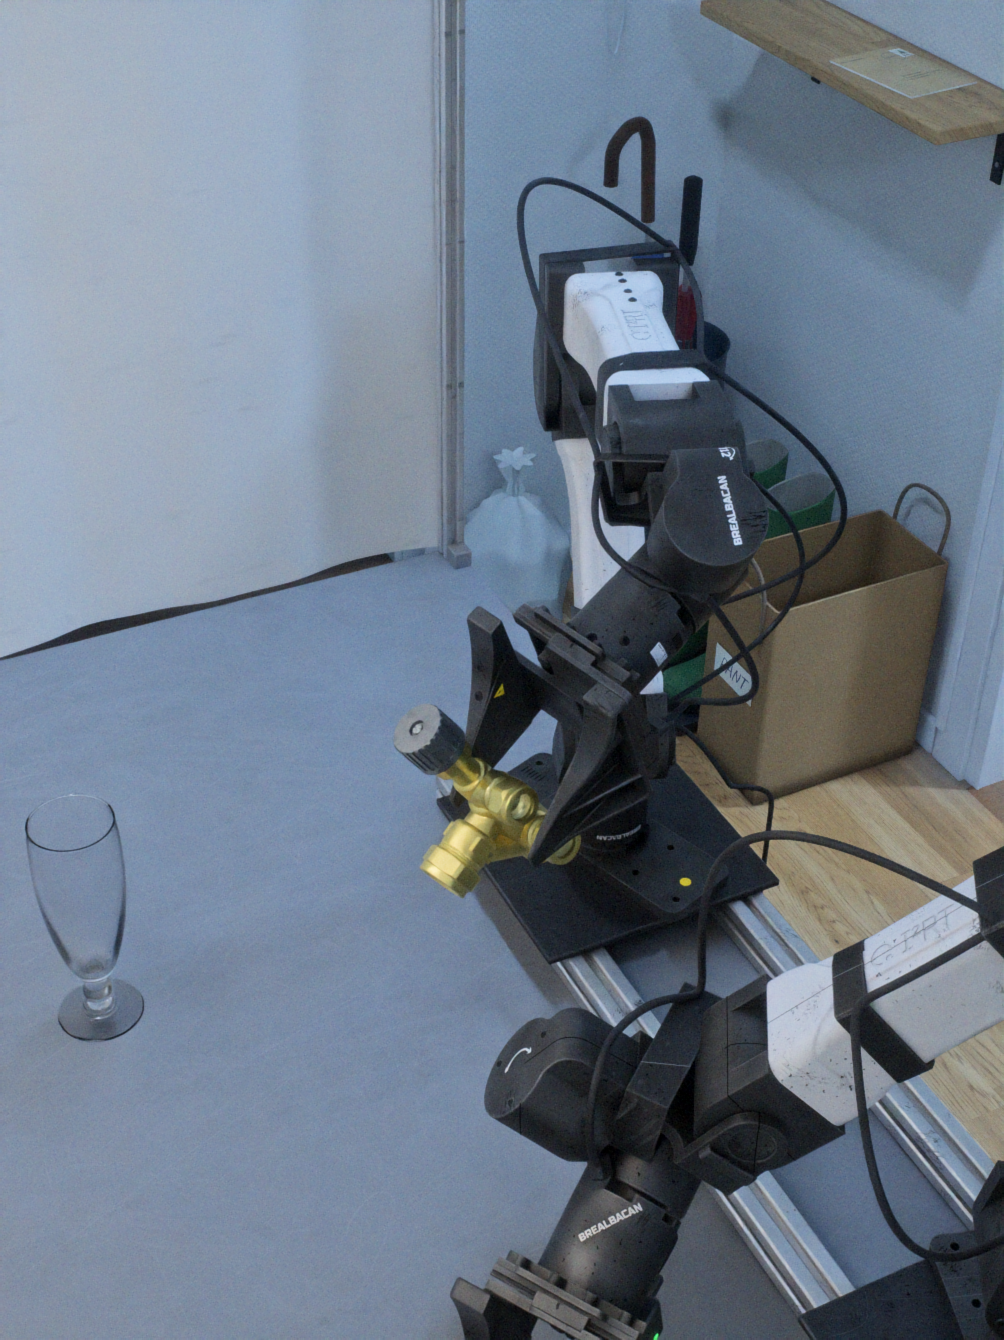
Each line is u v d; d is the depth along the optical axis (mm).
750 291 3068
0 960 1376
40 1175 1221
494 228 2916
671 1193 950
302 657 1684
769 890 2669
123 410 1608
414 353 1702
